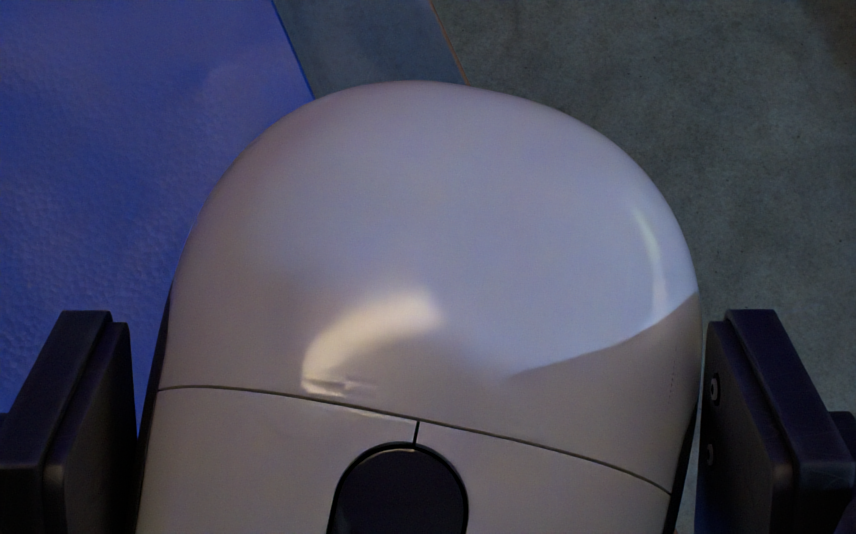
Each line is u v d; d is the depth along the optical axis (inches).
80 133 15.12
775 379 6.59
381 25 18.44
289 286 7.01
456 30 52.27
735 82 51.76
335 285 6.98
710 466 7.26
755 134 51.09
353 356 6.84
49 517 6.04
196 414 6.90
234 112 15.27
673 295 7.35
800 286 49.22
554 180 7.40
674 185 50.39
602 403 6.92
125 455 7.27
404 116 7.57
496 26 52.36
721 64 51.99
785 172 50.62
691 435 7.39
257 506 6.68
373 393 6.78
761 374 6.64
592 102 51.40
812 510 6.00
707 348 7.38
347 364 6.83
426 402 6.78
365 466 6.72
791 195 50.34
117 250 14.81
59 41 15.39
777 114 51.37
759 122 51.25
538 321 6.98
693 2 52.82
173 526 6.81
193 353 7.05
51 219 14.86
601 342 7.02
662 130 51.08
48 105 15.19
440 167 7.34
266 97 15.33
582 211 7.32
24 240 14.79
